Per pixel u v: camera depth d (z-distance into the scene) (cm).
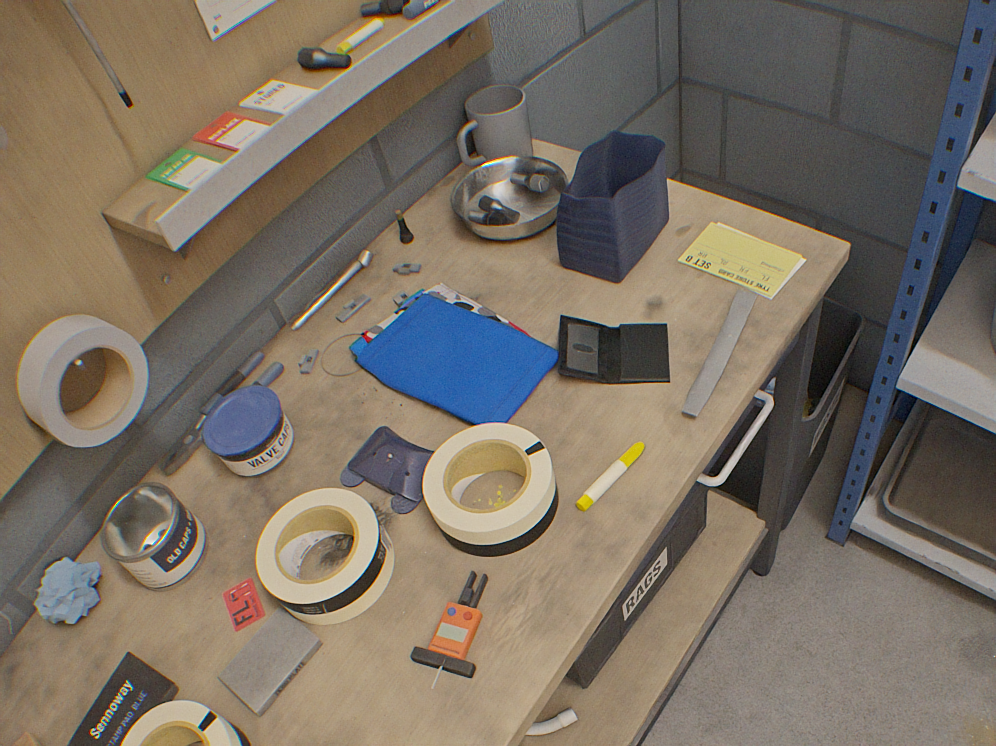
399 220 94.8
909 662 163.7
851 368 190.1
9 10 47.0
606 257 90.2
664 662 141.4
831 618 168.2
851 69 125.6
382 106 85.4
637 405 85.2
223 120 66.4
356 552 72.6
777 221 98.0
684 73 143.3
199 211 60.6
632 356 87.4
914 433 168.8
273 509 80.7
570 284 93.4
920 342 129.2
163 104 61.3
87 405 67.9
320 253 92.6
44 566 75.8
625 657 141.9
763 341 88.9
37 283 59.4
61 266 60.8
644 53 129.9
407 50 70.8
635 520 79.1
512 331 88.3
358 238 96.7
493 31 96.3
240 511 80.7
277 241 85.4
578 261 92.5
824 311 153.6
